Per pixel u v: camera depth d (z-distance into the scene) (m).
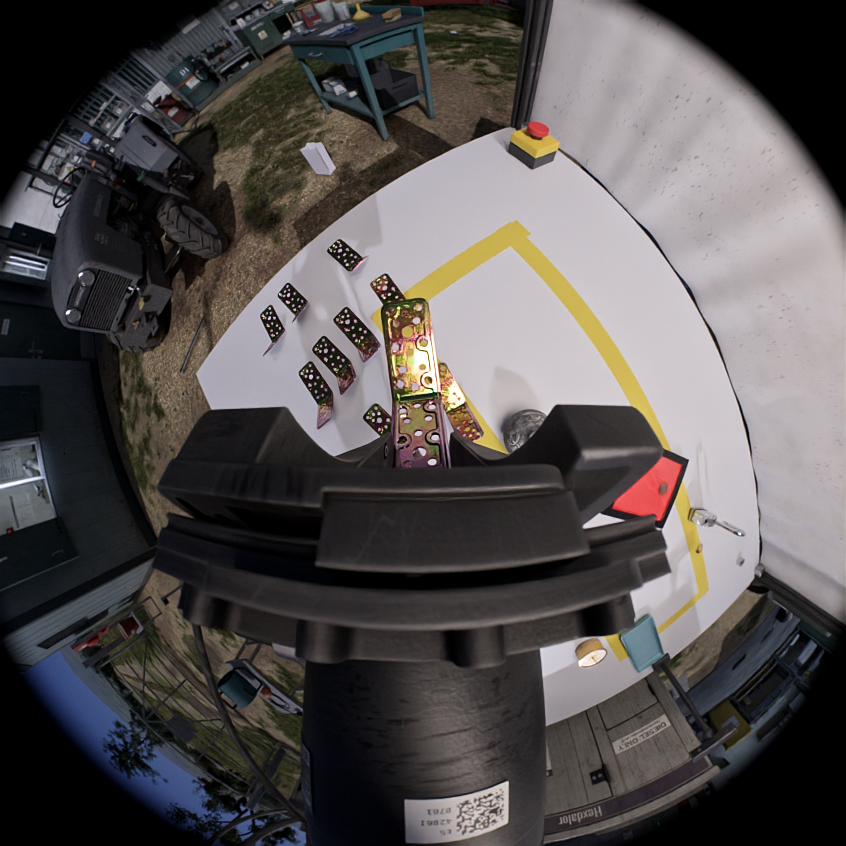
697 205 0.173
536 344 0.360
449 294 0.371
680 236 0.245
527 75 0.170
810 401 0.119
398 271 0.378
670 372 0.327
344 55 0.453
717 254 0.197
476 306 0.367
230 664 1.111
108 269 0.548
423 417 0.169
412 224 0.367
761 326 0.183
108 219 0.589
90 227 0.392
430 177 0.353
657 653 0.354
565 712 0.408
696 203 0.173
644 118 0.126
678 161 0.141
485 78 0.922
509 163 0.329
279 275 0.406
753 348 0.217
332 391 0.407
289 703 1.068
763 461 0.262
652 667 0.363
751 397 0.260
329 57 0.486
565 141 0.281
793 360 0.137
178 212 0.806
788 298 0.107
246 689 0.952
